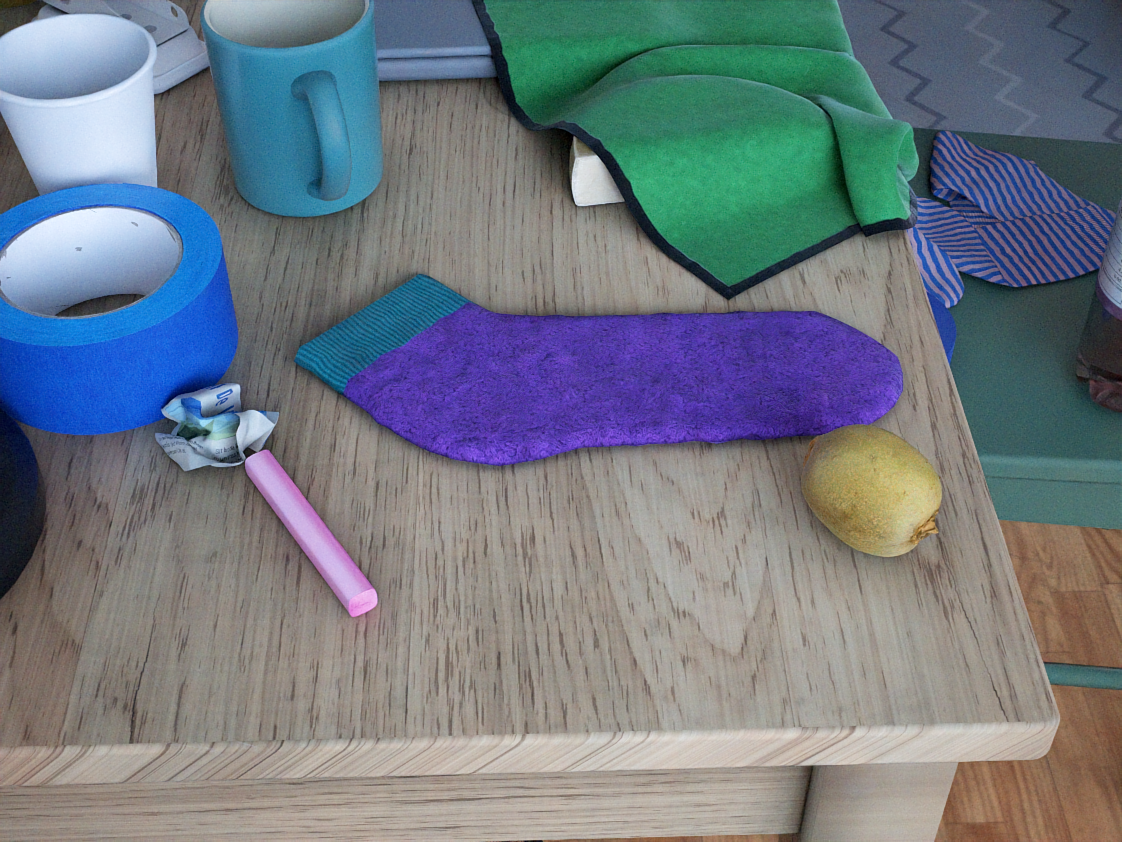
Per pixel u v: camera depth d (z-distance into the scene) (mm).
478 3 886
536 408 666
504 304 730
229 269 749
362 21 727
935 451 660
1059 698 1485
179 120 842
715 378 680
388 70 859
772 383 678
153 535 624
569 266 751
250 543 621
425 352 692
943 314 1147
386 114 847
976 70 2296
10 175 805
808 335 701
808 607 598
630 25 867
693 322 708
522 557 616
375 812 654
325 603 599
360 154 766
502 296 734
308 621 593
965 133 1365
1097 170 1325
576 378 680
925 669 577
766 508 635
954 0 2446
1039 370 1140
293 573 610
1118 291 1045
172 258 704
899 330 717
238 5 762
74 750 551
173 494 641
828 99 830
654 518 631
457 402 669
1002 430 1094
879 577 609
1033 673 575
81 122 701
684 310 727
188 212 697
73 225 702
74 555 616
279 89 722
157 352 650
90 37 749
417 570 611
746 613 596
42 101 688
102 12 856
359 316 710
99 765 556
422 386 676
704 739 557
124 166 731
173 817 652
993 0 2447
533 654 581
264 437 660
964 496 641
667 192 769
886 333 715
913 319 722
